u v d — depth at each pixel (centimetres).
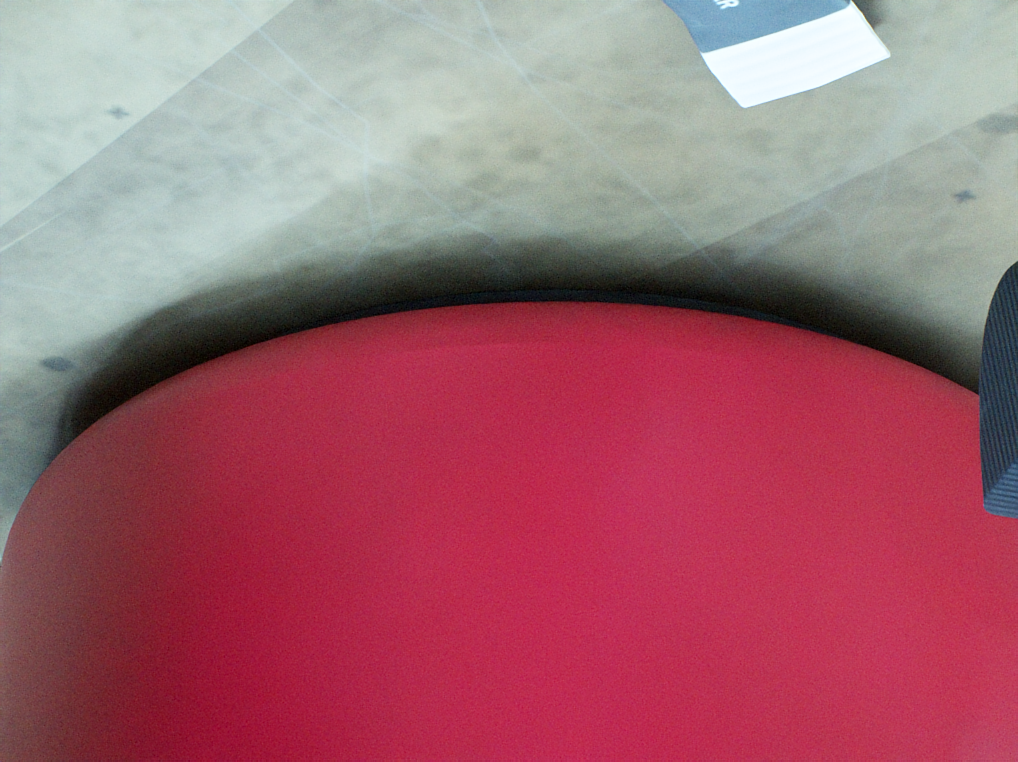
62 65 18.9
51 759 20.1
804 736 18.6
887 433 20.5
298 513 19.8
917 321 22.0
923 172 20.0
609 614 18.8
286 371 20.6
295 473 20.0
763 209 20.5
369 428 20.0
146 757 19.3
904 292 21.6
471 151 19.8
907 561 19.9
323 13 18.3
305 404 20.3
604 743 18.2
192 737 19.1
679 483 19.5
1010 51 18.6
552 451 19.6
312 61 18.8
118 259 21.3
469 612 18.9
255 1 18.2
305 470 20.0
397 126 19.5
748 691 18.6
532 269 21.4
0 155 20.0
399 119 19.5
